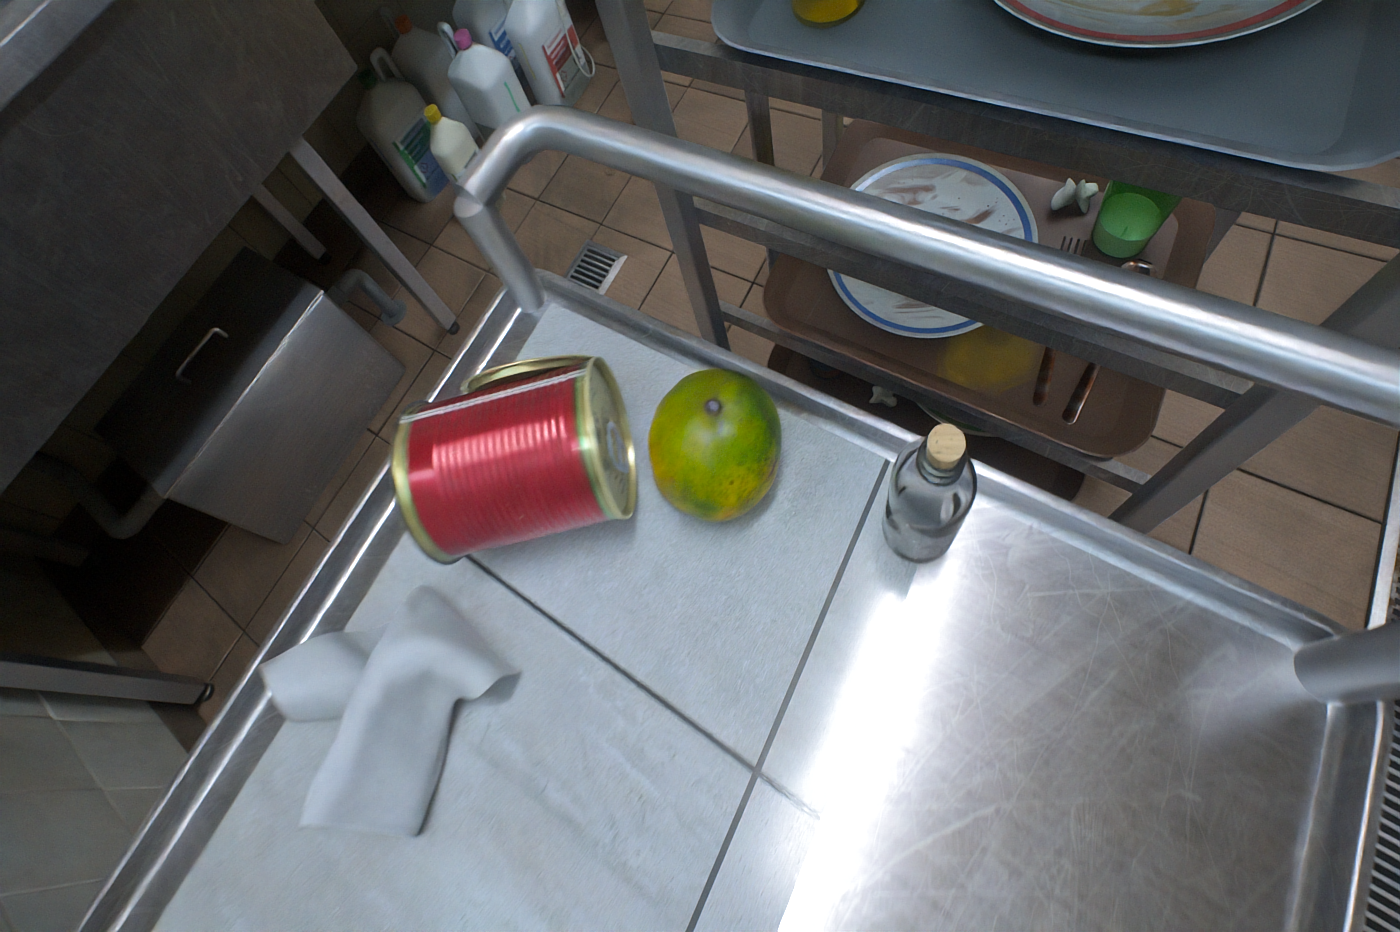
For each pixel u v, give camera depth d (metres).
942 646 0.310
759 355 1.395
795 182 0.315
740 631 0.332
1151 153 0.324
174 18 0.927
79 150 0.886
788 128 1.650
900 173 0.729
